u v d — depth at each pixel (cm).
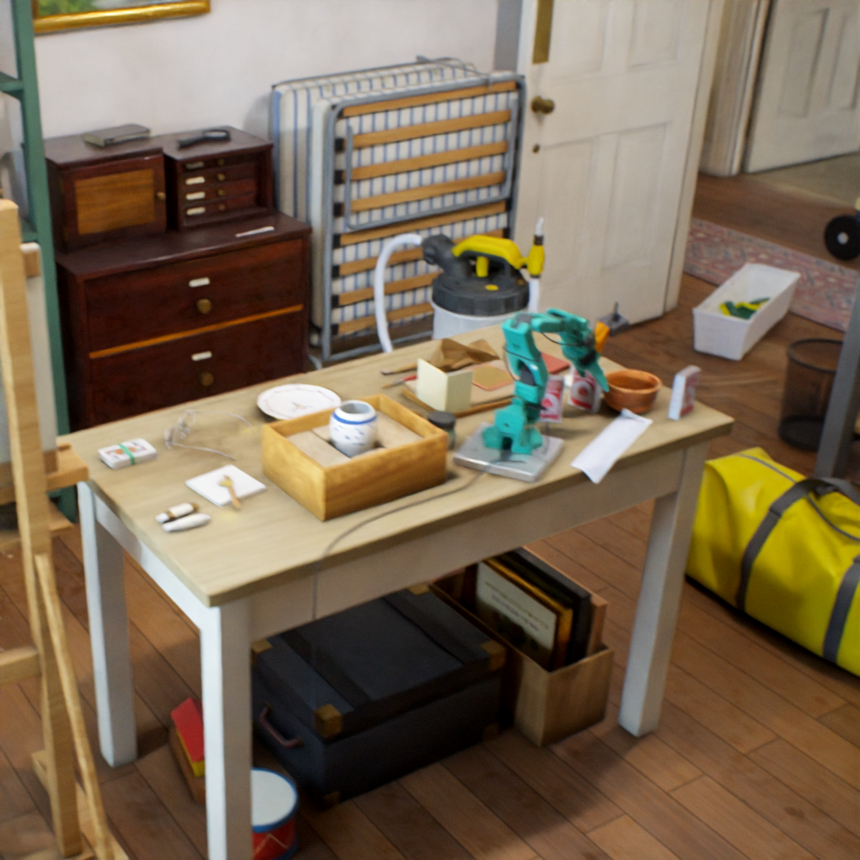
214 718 215.2
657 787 266.6
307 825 259.3
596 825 257.4
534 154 424.5
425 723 267.5
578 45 416.3
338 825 259.1
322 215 370.7
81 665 308.2
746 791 264.9
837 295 509.6
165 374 359.3
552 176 434.0
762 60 639.2
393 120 368.7
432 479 223.6
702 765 272.2
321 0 385.3
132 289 342.7
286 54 387.0
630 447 235.9
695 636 312.8
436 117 375.9
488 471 228.5
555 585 276.2
